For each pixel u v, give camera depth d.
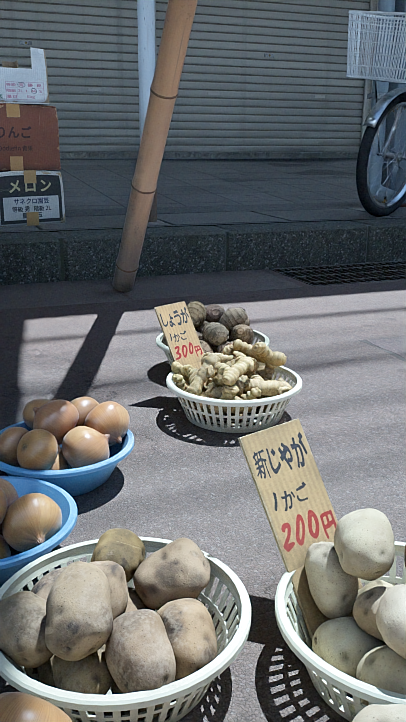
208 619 0.619
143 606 0.697
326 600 0.674
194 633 0.601
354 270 2.723
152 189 1.986
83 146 5.506
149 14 2.549
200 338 1.467
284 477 0.740
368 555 0.626
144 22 2.554
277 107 5.984
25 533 0.773
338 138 6.263
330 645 0.640
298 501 0.740
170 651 0.571
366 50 2.751
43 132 2.646
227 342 1.460
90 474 0.967
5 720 0.424
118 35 5.379
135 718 0.575
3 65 3.017
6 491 0.826
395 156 3.011
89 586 0.576
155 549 0.759
